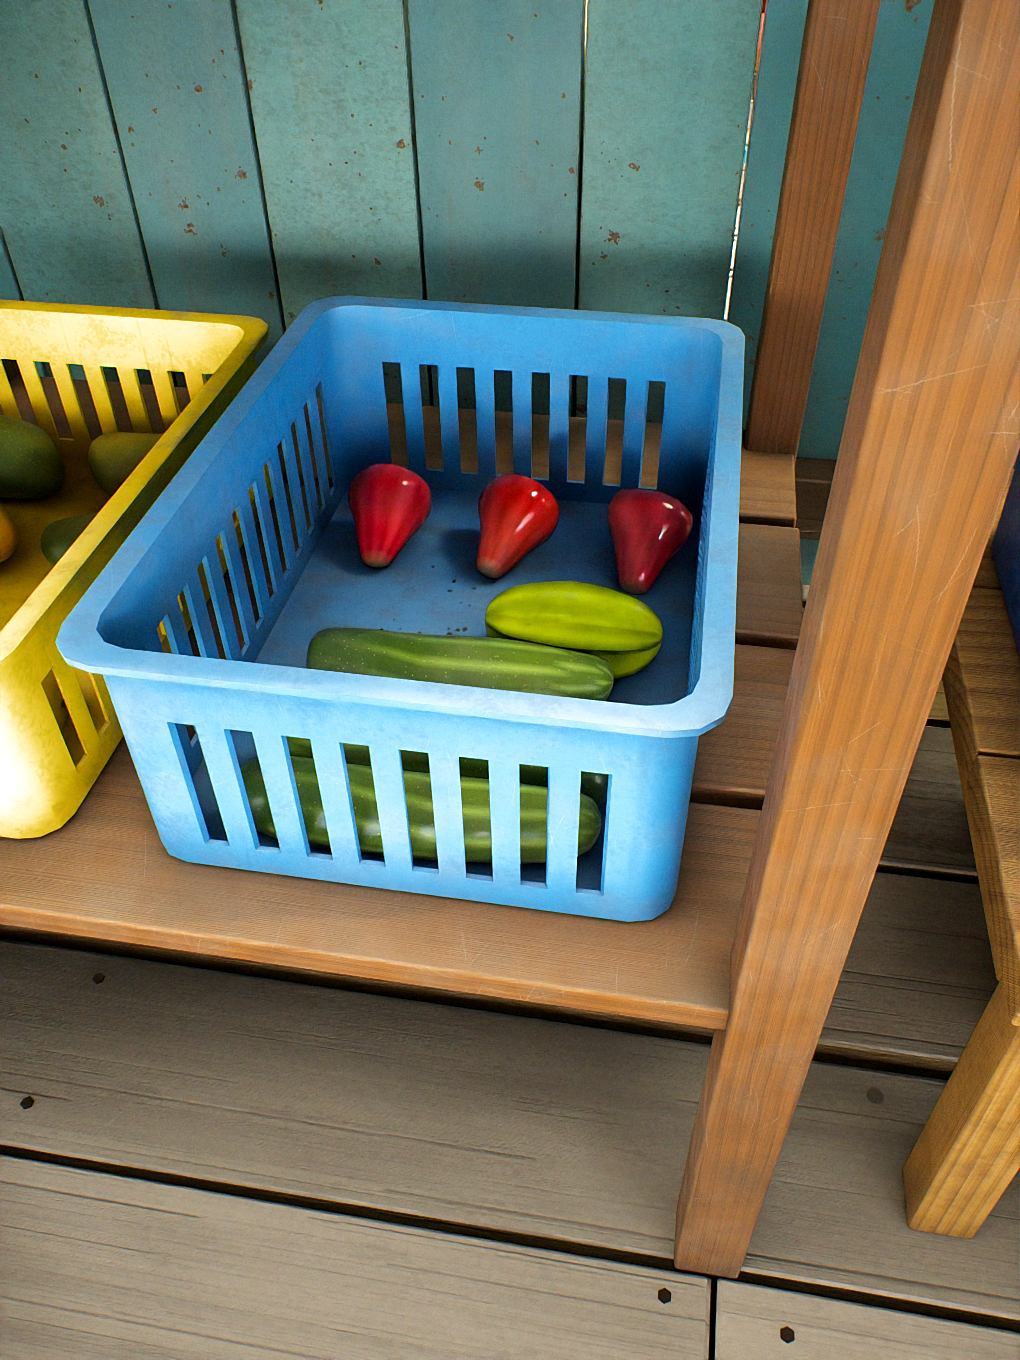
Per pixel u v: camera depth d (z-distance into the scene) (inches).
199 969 34.61
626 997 20.31
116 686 19.40
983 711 25.95
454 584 29.58
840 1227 28.55
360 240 40.43
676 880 21.39
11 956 34.96
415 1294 27.31
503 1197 29.19
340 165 38.74
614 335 28.89
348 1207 29.23
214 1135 30.52
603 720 17.32
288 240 40.89
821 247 30.56
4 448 31.25
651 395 42.57
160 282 42.91
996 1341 26.50
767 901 17.34
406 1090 31.47
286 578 28.71
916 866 37.32
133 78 37.96
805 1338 26.57
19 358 32.49
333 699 17.95
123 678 19.13
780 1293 27.33
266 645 27.63
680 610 28.66
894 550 12.70
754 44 34.13
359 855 21.47
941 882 36.77
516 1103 31.16
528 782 22.55
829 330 39.70
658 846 19.84
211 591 24.29
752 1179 23.72
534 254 39.68
